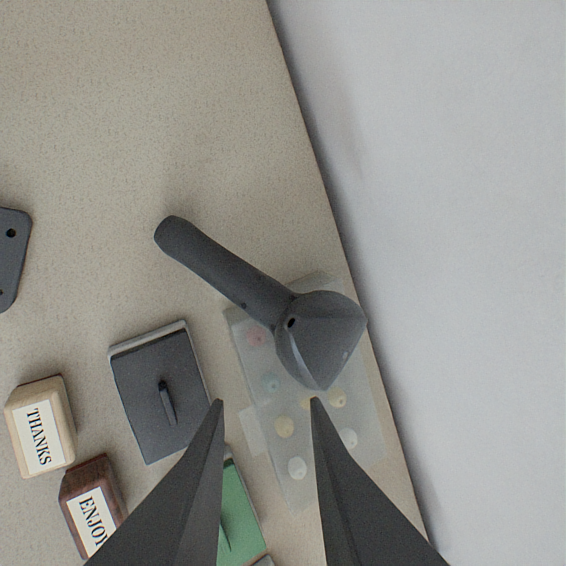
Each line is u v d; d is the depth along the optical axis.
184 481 0.088
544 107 0.156
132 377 0.257
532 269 0.186
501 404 0.235
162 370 0.264
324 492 0.096
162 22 0.285
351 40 0.256
